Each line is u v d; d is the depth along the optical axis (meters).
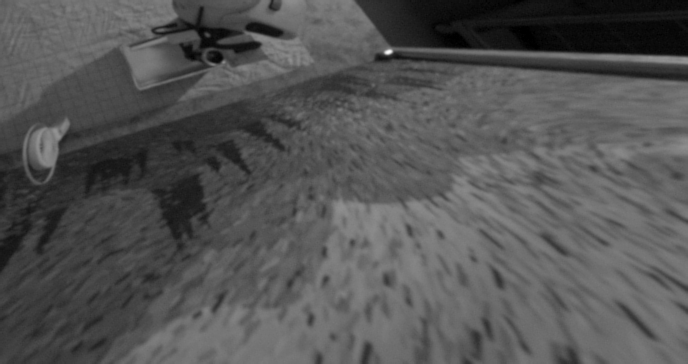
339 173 0.321
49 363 0.203
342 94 0.543
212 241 0.273
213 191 0.350
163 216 0.328
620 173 0.231
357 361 0.160
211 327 0.198
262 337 0.184
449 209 0.240
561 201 0.221
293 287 0.210
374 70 0.628
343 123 0.432
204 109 0.661
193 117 0.637
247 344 0.182
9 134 0.642
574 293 0.164
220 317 0.203
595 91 0.346
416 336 0.164
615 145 0.259
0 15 0.744
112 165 0.501
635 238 0.183
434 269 0.197
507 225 0.213
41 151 0.478
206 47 0.364
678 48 0.890
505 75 0.446
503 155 0.283
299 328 0.183
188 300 0.221
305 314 0.190
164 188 0.385
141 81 0.677
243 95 0.672
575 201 0.218
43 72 0.691
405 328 0.169
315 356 0.167
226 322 0.198
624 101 0.315
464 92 0.428
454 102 0.407
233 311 0.204
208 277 0.236
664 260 0.169
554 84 0.385
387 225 0.240
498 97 0.389
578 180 0.235
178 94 0.673
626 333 0.144
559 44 1.124
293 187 0.319
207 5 0.190
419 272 0.197
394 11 1.466
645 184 0.217
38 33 0.726
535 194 0.232
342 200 0.281
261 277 0.224
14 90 0.676
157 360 0.187
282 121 0.495
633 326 0.146
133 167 0.472
